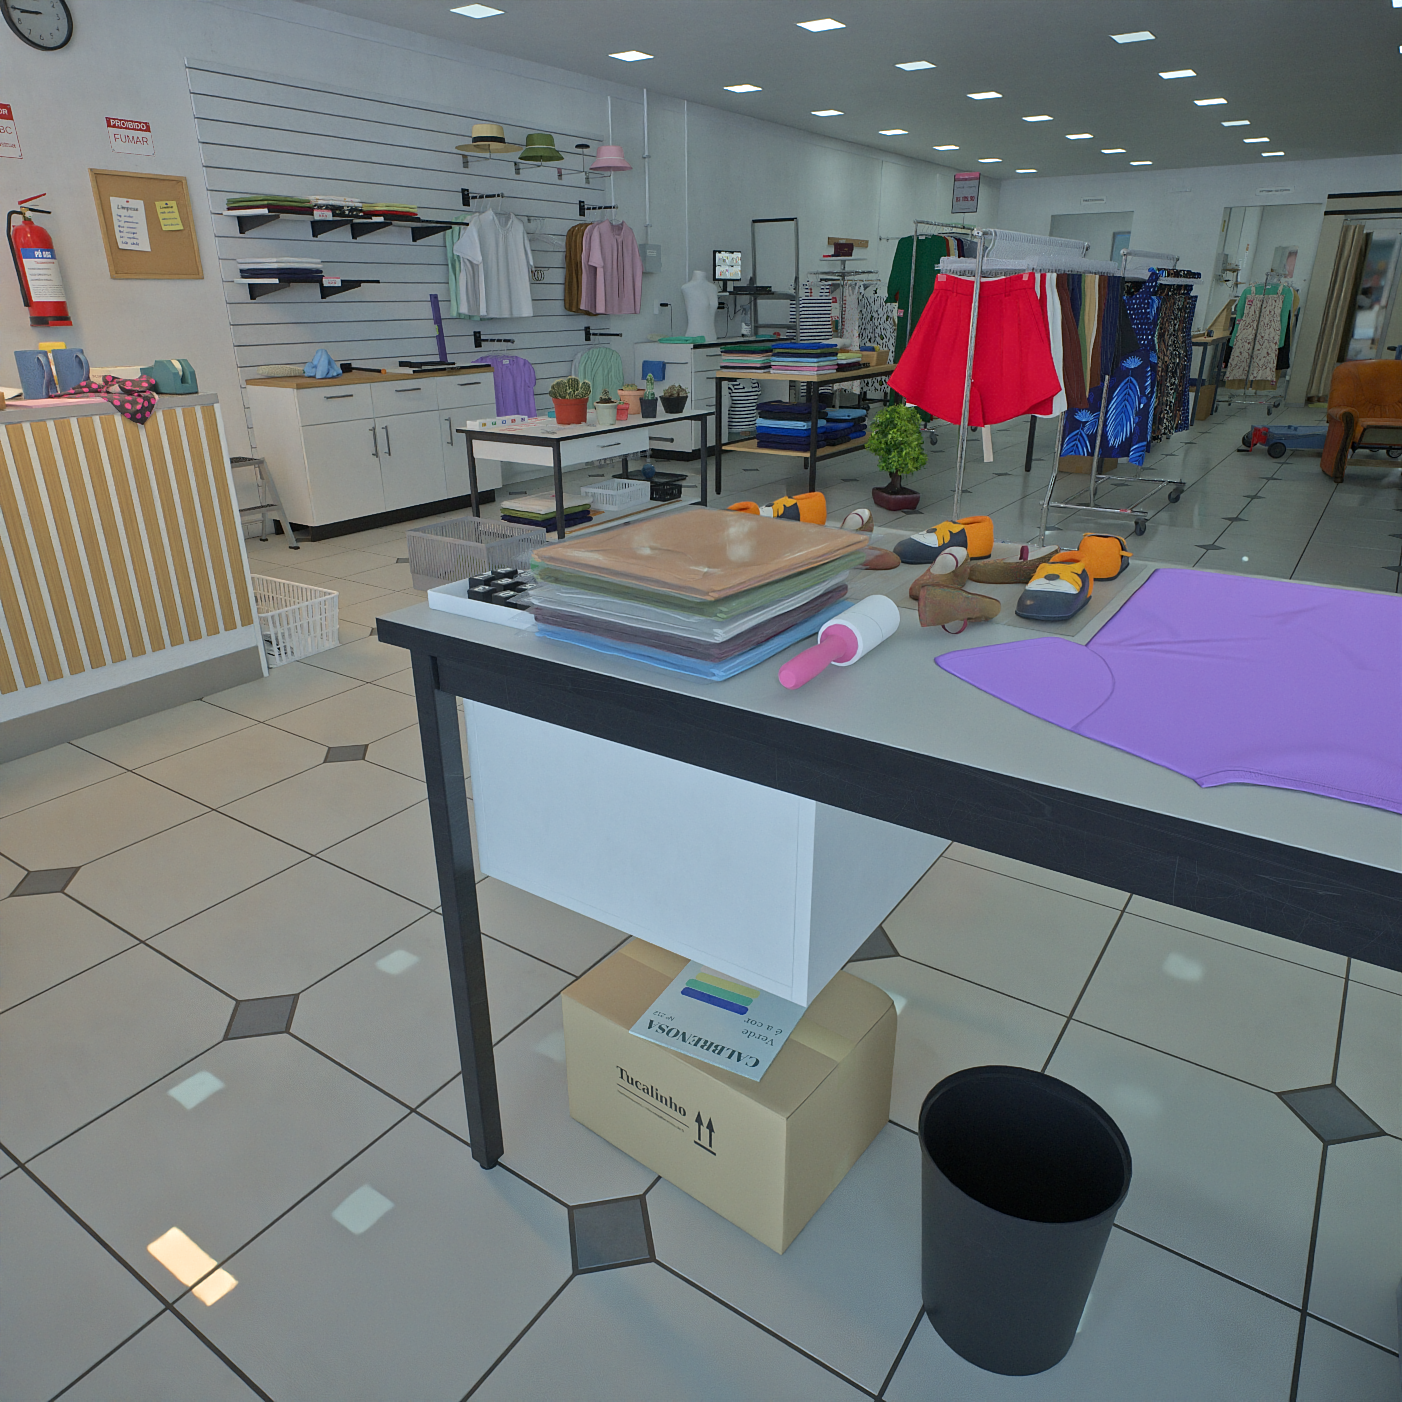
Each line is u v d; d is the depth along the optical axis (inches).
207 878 87.21
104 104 170.82
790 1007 56.47
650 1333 48.82
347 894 84.76
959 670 38.12
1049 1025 69.17
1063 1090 49.18
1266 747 31.28
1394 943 26.69
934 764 31.44
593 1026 57.01
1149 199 475.93
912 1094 63.28
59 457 107.31
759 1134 50.70
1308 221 558.71
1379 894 25.39
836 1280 51.38
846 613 39.05
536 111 249.29
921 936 78.80
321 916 81.77
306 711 122.17
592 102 264.32
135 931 79.96
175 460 117.30
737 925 42.49
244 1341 48.54
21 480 104.51
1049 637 41.26
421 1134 60.46
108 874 87.88
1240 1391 46.10
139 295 181.88
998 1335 45.54
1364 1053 66.47
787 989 42.03
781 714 34.50
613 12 202.71
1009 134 362.33
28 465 104.75
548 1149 59.35
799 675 34.91
